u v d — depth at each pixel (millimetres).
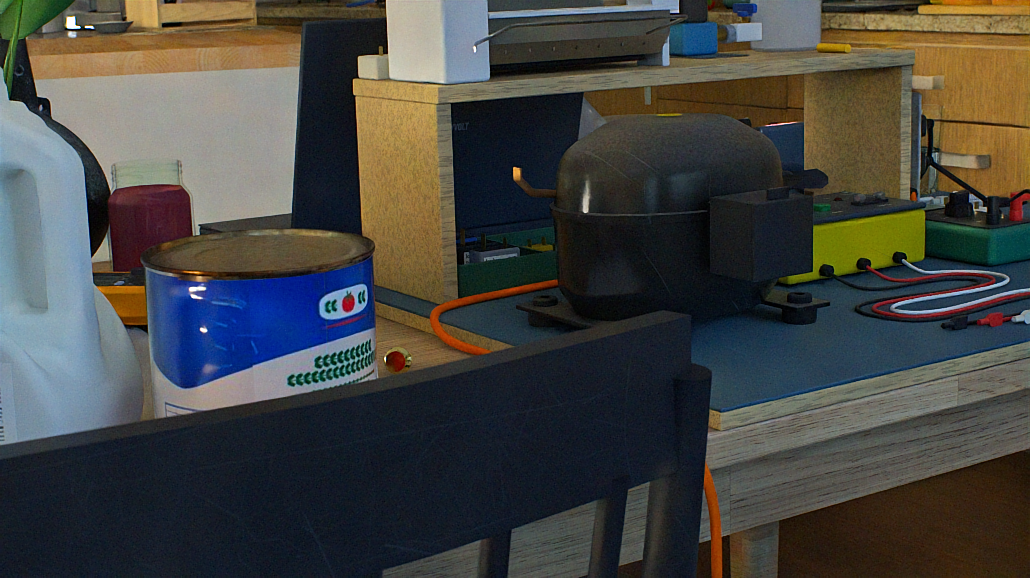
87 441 591
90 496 592
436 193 1339
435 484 674
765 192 1178
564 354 715
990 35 3359
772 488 1139
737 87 4010
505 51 1368
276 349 890
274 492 630
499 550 713
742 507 1126
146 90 2626
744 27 1625
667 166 1168
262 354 889
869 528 2981
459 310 1337
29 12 1267
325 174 1540
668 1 1485
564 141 1686
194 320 892
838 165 1706
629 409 749
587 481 735
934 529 2963
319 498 641
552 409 714
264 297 882
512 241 1534
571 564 1048
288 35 3036
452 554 995
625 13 1425
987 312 1267
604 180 1172
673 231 1172
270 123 2694
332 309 903
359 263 919
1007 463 3331
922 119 1713
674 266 1178
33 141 910
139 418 991
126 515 600
